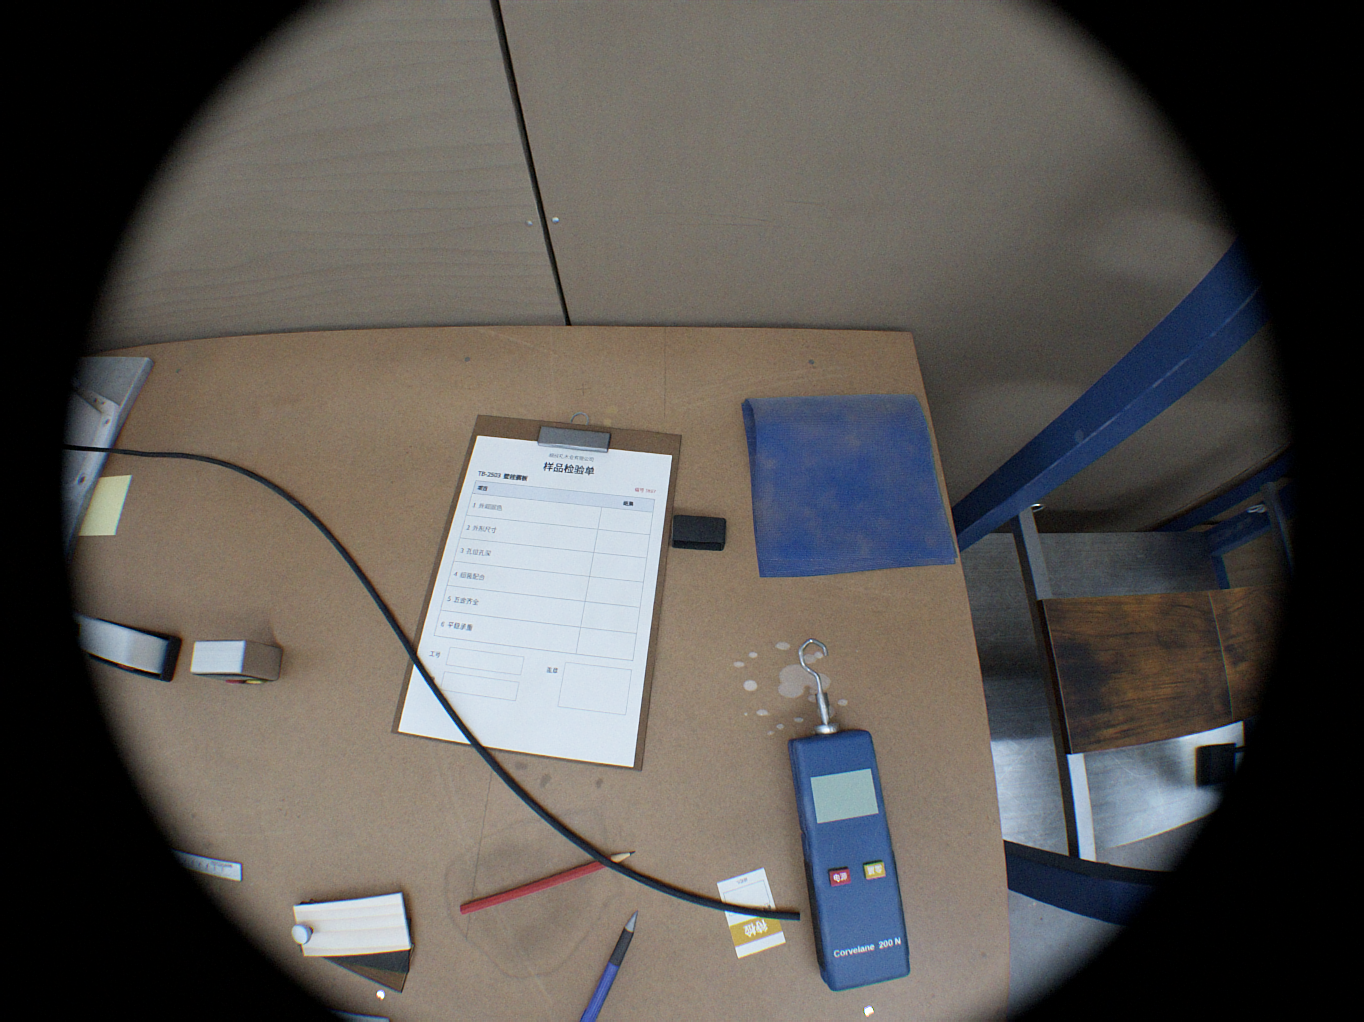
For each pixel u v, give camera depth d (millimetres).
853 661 486
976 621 901
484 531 526
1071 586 927
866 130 426
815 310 629
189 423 577
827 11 341
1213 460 960
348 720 456
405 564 515
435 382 601
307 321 631
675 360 618
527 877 411
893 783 444
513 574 510
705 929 398
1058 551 954
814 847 394
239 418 580
